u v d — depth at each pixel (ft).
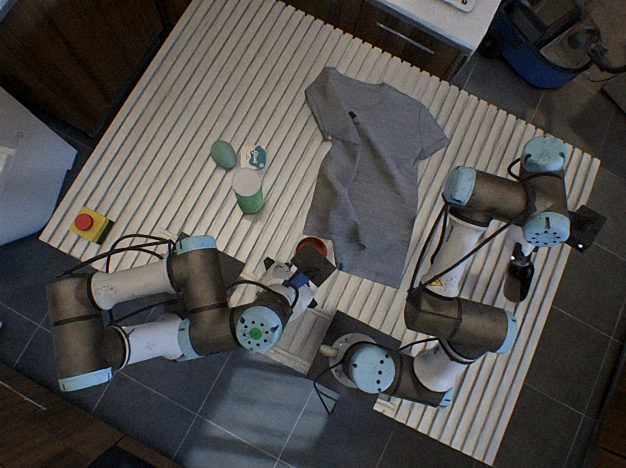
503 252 3.727
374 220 3.680
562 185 2.024
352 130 3.755
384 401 3.353
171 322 2.591
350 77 3.921
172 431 5.854
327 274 2.309
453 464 6.061
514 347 3.584
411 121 3.879
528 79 6.953
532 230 1.957
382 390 2.701
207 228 3.562
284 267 2.617
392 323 3.577
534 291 3.698
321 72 3.870
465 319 2.182
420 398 2.771
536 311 3.654
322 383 3.323
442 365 2.516
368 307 3.547
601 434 5.908
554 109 7.258
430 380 2.638
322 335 3.492
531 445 6.193
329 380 3.331
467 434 3.435
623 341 6.596
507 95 7.232
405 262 3.641
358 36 4.732
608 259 6.829
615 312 6.673
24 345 5.902
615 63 7.543
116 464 4.517
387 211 3.704
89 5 4.783
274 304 2.041
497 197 1.943
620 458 5.414
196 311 2.042
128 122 3.677
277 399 6.042
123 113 3.689
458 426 3.430
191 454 5.818
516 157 3.906
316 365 3.345
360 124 3.766
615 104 7.381
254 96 3.812
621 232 6.936
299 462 5.909
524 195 1.948
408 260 3.687
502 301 3.645
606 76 7.474
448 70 4.517
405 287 3.602
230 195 3.631
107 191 3.581
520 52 6.707
